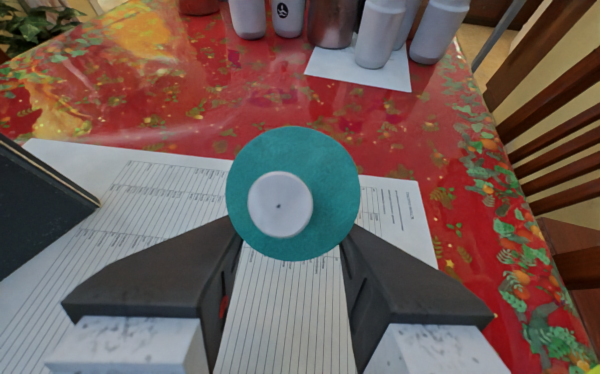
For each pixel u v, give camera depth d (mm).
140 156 279
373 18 368
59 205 202
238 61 428
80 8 1632
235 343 178
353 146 315
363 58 422
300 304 196
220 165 279
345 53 473
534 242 244
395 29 379
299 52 464
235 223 77
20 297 186
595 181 258
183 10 524
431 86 421
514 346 188
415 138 333
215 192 256
